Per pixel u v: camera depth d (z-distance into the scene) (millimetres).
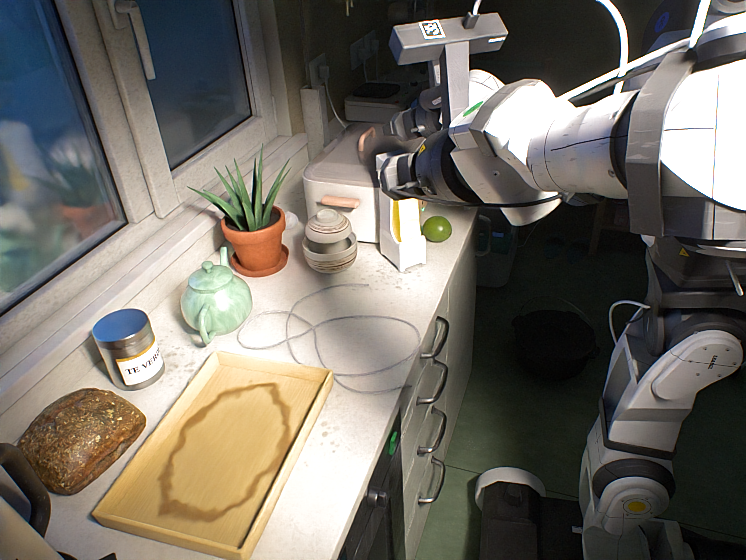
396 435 996
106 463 874
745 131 308
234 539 774
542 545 1485
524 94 483
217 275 1091
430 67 1000
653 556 1448
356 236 1277
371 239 1369
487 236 2594
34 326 1018
